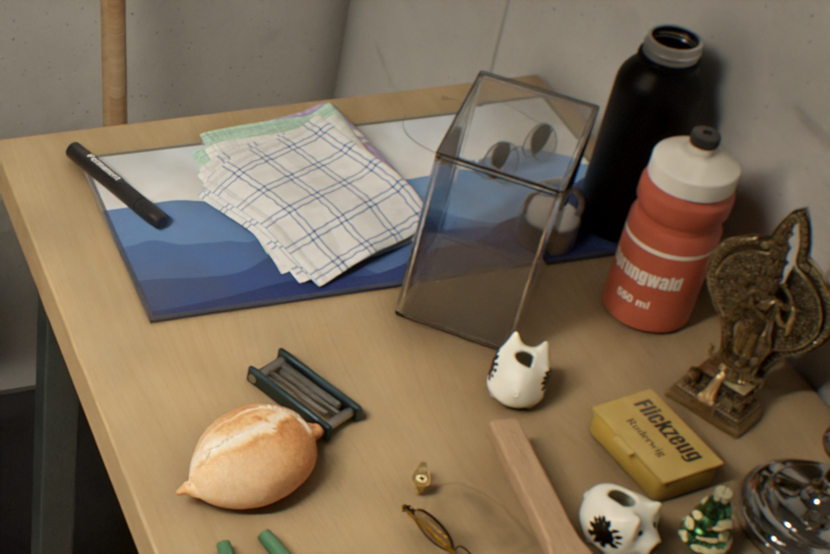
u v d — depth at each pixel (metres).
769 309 1.208
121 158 1.490
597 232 1.422
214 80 2.105
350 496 1.186
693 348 1.329
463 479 1.204
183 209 1.435
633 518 1.121
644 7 1.454
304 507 1.175
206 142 1.489
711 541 1.136
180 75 2.084
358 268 1.383
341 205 1.406
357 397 1.266
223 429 1.156
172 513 1.165
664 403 1.239
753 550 1.164
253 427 1.160
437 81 1.872
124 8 1.808
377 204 1.412
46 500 1.764
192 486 1.155
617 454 1.220
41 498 1.761
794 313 1.190
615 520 1.129
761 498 1.180
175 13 2.019
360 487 1.193
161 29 2.029
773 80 1.297
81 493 2.160
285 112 1.567
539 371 1.244
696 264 1.289
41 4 1.956
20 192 1.449
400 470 1.208
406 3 1.921
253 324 1.327
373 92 2.050
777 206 1.316
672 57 1.309
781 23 1.278
